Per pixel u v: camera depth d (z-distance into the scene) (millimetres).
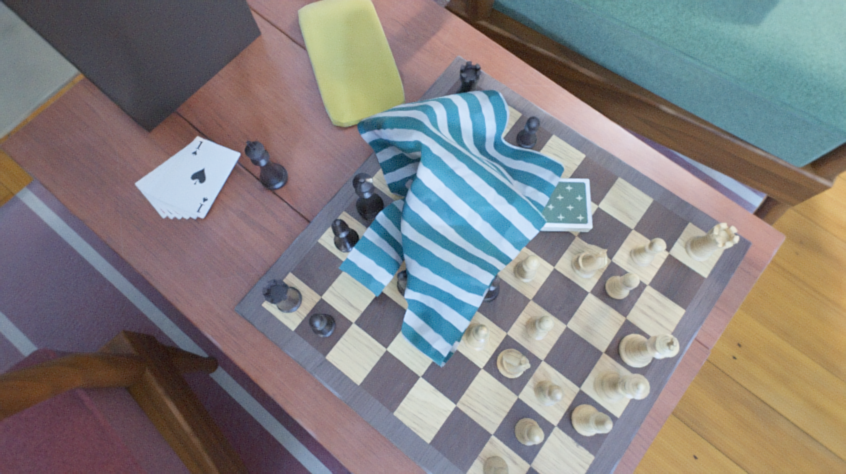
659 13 648
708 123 733
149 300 964
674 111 740
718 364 935
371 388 500
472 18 784
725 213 570
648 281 531
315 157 591
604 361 507
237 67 627
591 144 579
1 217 1014
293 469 877
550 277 532
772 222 858
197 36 565
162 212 570
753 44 623
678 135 773
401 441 486
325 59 616
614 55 730
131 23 494
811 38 616
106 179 583
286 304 501
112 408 566
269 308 523
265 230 565
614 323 518
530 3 740
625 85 752
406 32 643
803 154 688
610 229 548
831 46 612
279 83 621
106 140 598
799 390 922
